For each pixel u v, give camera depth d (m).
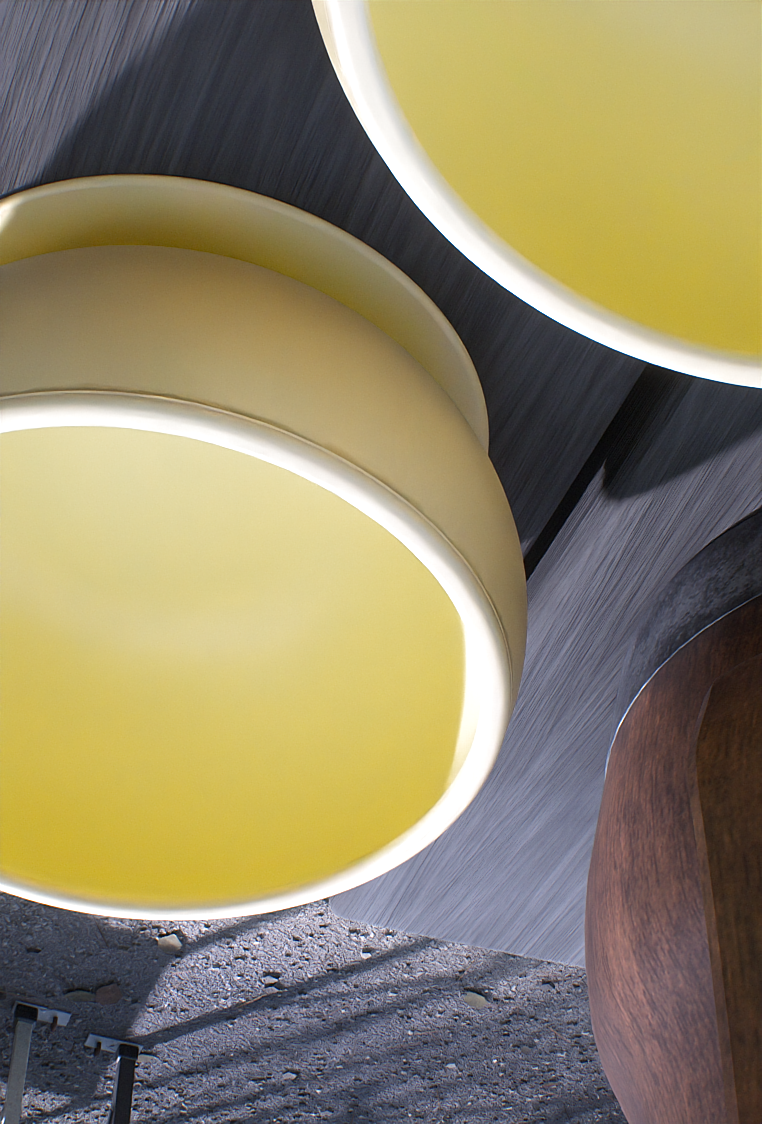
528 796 0.330
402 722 0.267
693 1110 0.213
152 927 1.743
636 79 0.202
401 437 0.197
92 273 0.196
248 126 0.219
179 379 0.184
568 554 0.283
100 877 0.263
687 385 0.254
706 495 0.268
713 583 0.265
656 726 0.252
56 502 0.264
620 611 0.289
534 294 0.169
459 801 0.235
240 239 0.230
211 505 0.264
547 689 0.305
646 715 0.259
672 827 0.231
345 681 0.276
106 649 0.283
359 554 0.269
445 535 0.198
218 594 0.279
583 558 0.280
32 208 0.226
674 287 0.192
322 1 0.148
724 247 0.199
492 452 0.262
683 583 0.275
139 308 0.190
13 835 0.263
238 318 0.193
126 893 0.260
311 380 0.191
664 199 0.201
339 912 0.364
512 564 0.215
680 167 0.203
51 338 0.186
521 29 0.194
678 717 0.246
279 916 1.724
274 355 0.191
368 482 0.190
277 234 0.230
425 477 0.198
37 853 0.263
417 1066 1.990
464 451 0.209
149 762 0.281
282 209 0.227
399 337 0.243
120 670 0.284
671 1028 0.222
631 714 0.269
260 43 0.209
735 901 0.176
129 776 0.280
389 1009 1.876
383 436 0.194
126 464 0.258
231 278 0.200
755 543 0.263
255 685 0.283
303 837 0.267
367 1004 1.860
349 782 0.269
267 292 0.201
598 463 0.279
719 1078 0.209
